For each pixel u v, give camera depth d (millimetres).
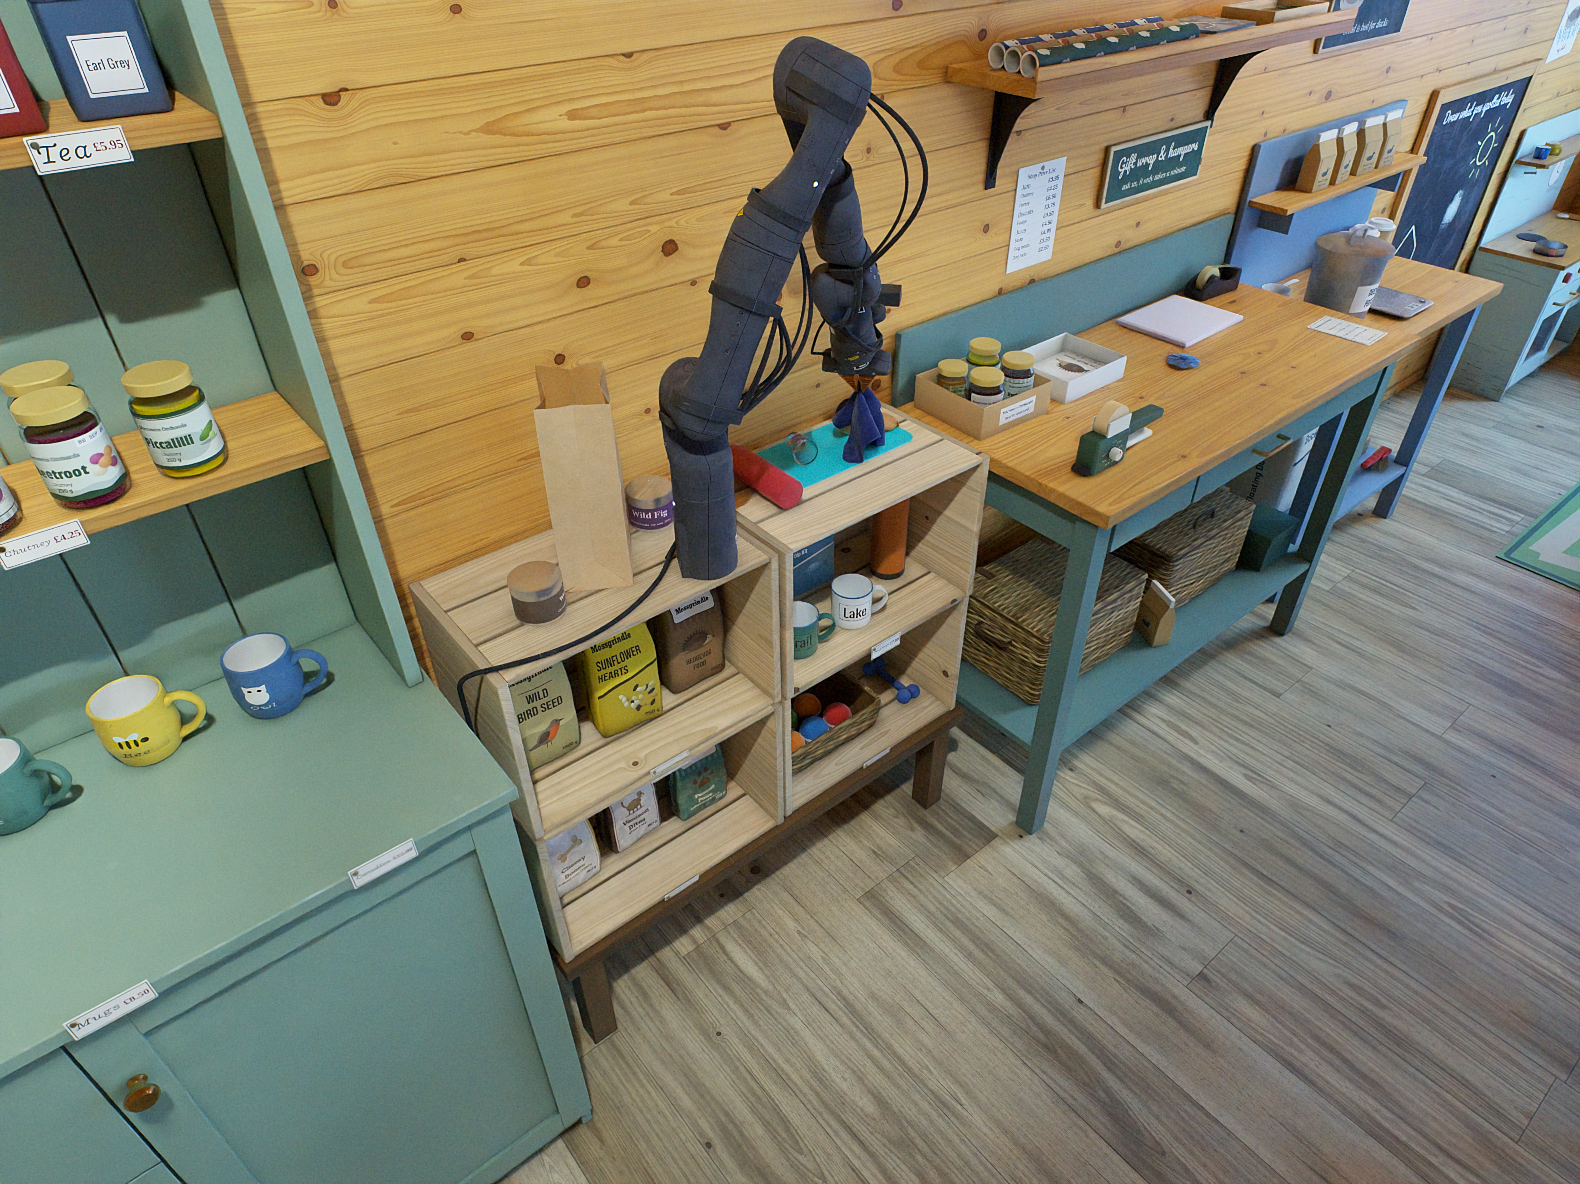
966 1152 1746
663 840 1915
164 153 1060
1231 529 2516
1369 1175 1714
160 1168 1160
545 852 1542
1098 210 2203
